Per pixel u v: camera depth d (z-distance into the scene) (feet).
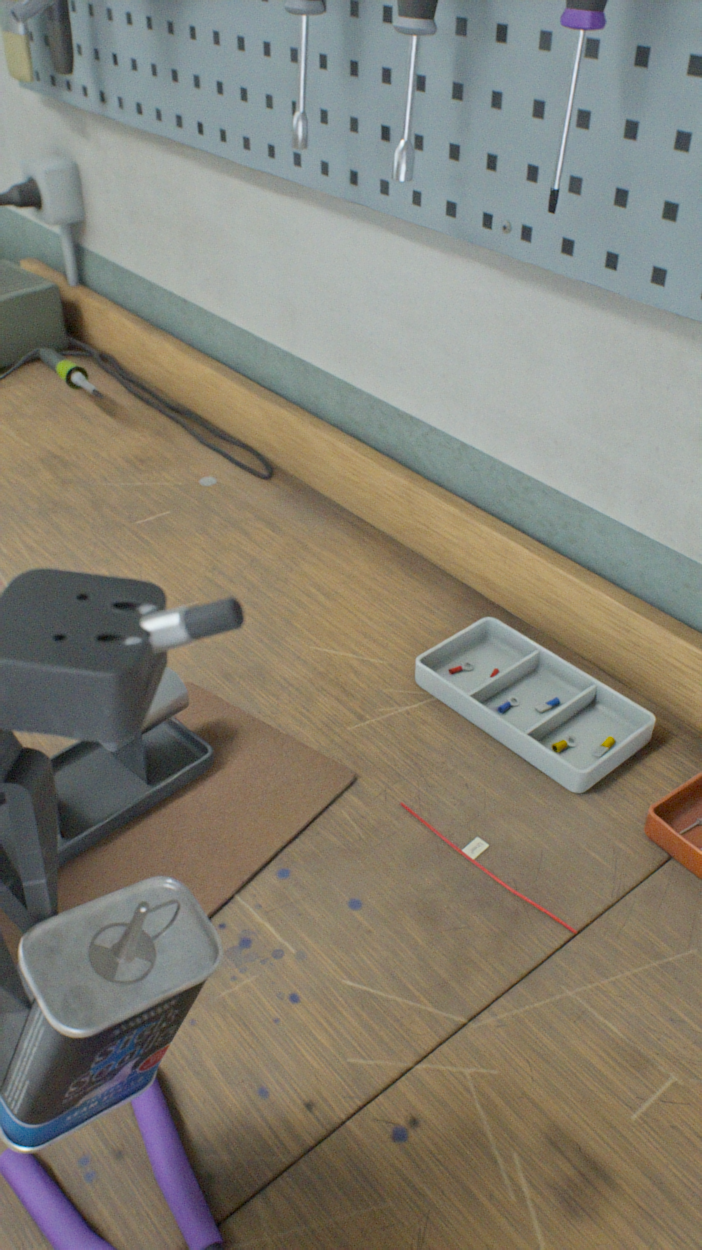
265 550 3.266
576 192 2.268
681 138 2.031
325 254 3.163
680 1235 1.676
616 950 2.102
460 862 2.280
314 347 3.393
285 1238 1.672
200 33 3.082
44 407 4.071
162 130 3.439
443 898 2.203
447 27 2.368
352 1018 1.981
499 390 2.809
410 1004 2.005
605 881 2.239
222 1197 1.722
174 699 2.398
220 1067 1.903
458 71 2.392
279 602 3.046
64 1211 1.654
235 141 3.153
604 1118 1.828
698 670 2.528
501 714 2.642
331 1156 1.775
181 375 3.990
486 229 2.511
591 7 1.910
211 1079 1.884
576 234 2.312
